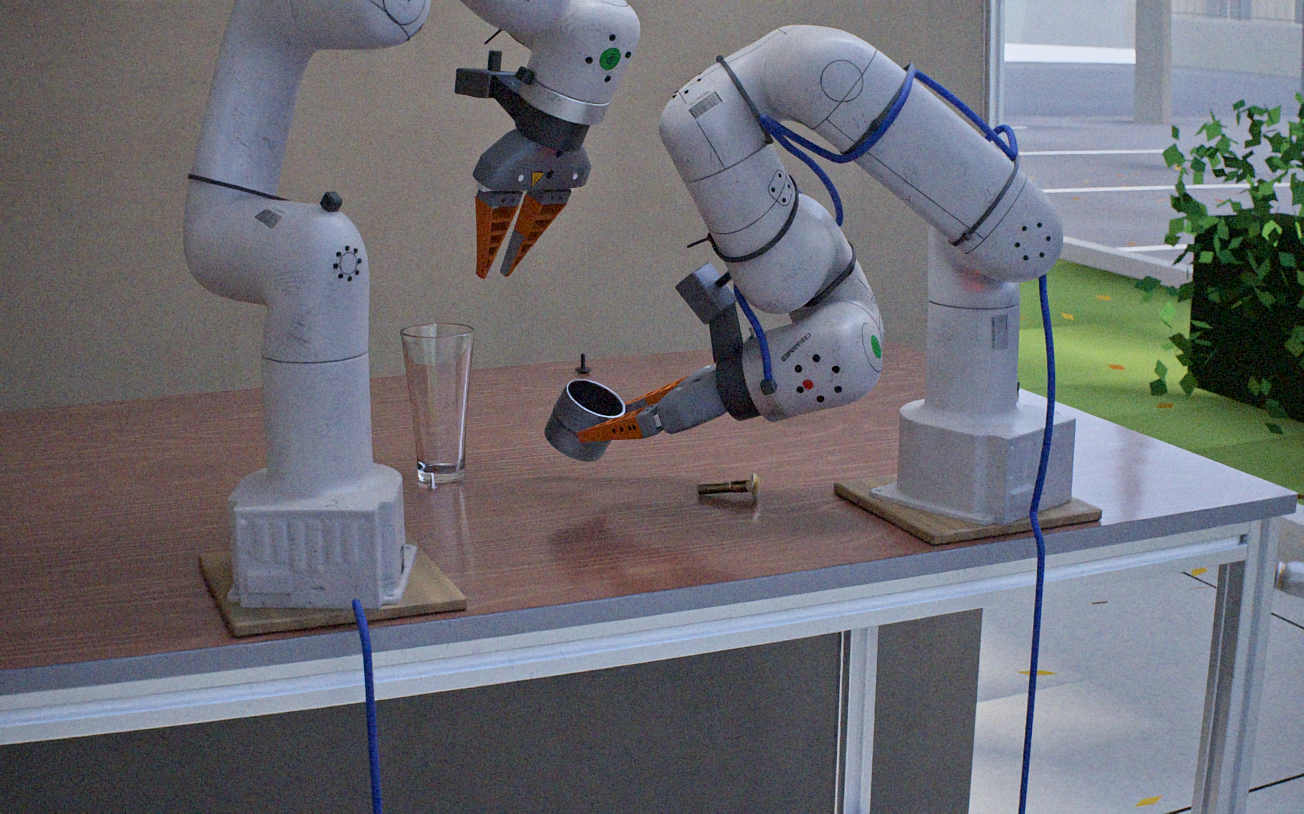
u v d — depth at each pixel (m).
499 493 1.598
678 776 2.583
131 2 2.058
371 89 2.199
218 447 1.756
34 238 2.073
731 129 1.406
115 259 2.118
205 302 2.174
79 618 1.265
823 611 1.423
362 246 1.276
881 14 2.450
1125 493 1.587
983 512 1.472
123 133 2.089
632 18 1.456
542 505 1.562
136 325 2.146
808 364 1.467
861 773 2.398
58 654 1.192
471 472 1.667
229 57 1.326
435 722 2.415
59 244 2.087
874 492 1.544
